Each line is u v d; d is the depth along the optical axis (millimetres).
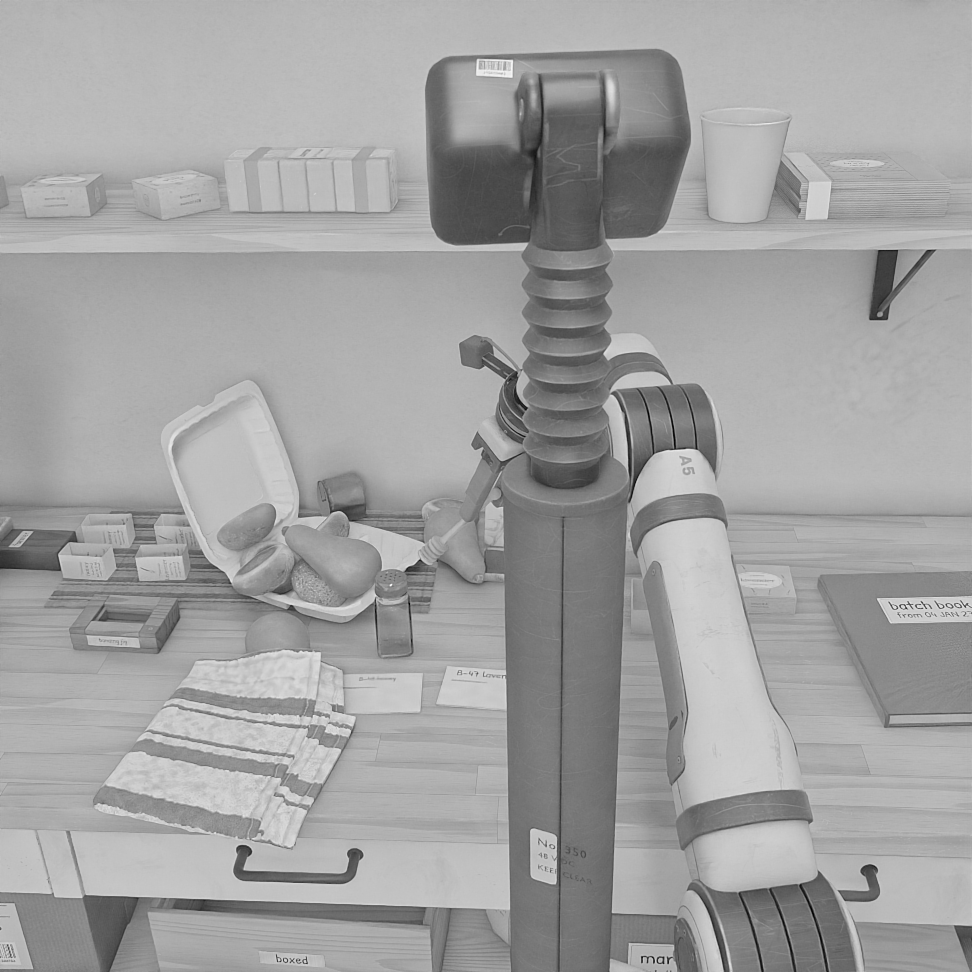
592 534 473
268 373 1524
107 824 1102
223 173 1407
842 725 1174
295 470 1588
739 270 1420
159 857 1168
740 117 1209
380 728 1187
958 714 1166
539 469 476
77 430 1581
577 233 426
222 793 1084
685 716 639
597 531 473
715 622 655
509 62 445
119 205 1316
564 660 499
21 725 1205
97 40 1345
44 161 1414
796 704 1205
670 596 669
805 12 1282
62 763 1152
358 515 1541
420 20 1312
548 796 536
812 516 1548
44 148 1407
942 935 1609
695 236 1171
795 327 1449
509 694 529
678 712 648
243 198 1264
